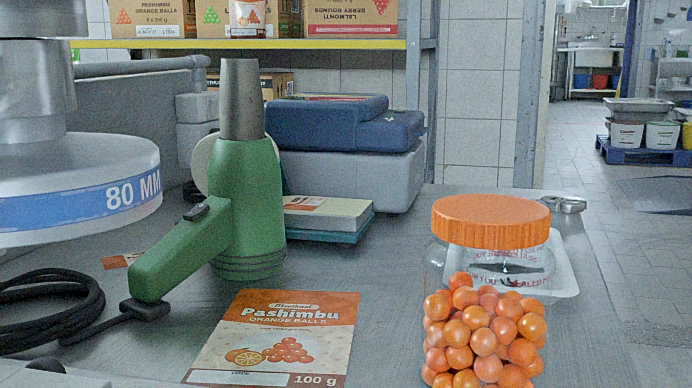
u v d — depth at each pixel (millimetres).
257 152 658
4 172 206
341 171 905
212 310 608
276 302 622
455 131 2314
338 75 2374
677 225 3774
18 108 225
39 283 676
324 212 798
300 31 2169
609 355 521
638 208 4127
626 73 8180
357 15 1992
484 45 2217
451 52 2251
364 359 516
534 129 2238
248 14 1966
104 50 2596
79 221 216
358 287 663
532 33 2164
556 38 2861
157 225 882
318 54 2374
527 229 404
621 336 554
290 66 2414
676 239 3516
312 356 517
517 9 2162
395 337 553
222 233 651
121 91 935
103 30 2575
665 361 2200
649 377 2097
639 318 2534
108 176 223
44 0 218
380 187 896
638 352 2262
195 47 1956
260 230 668
